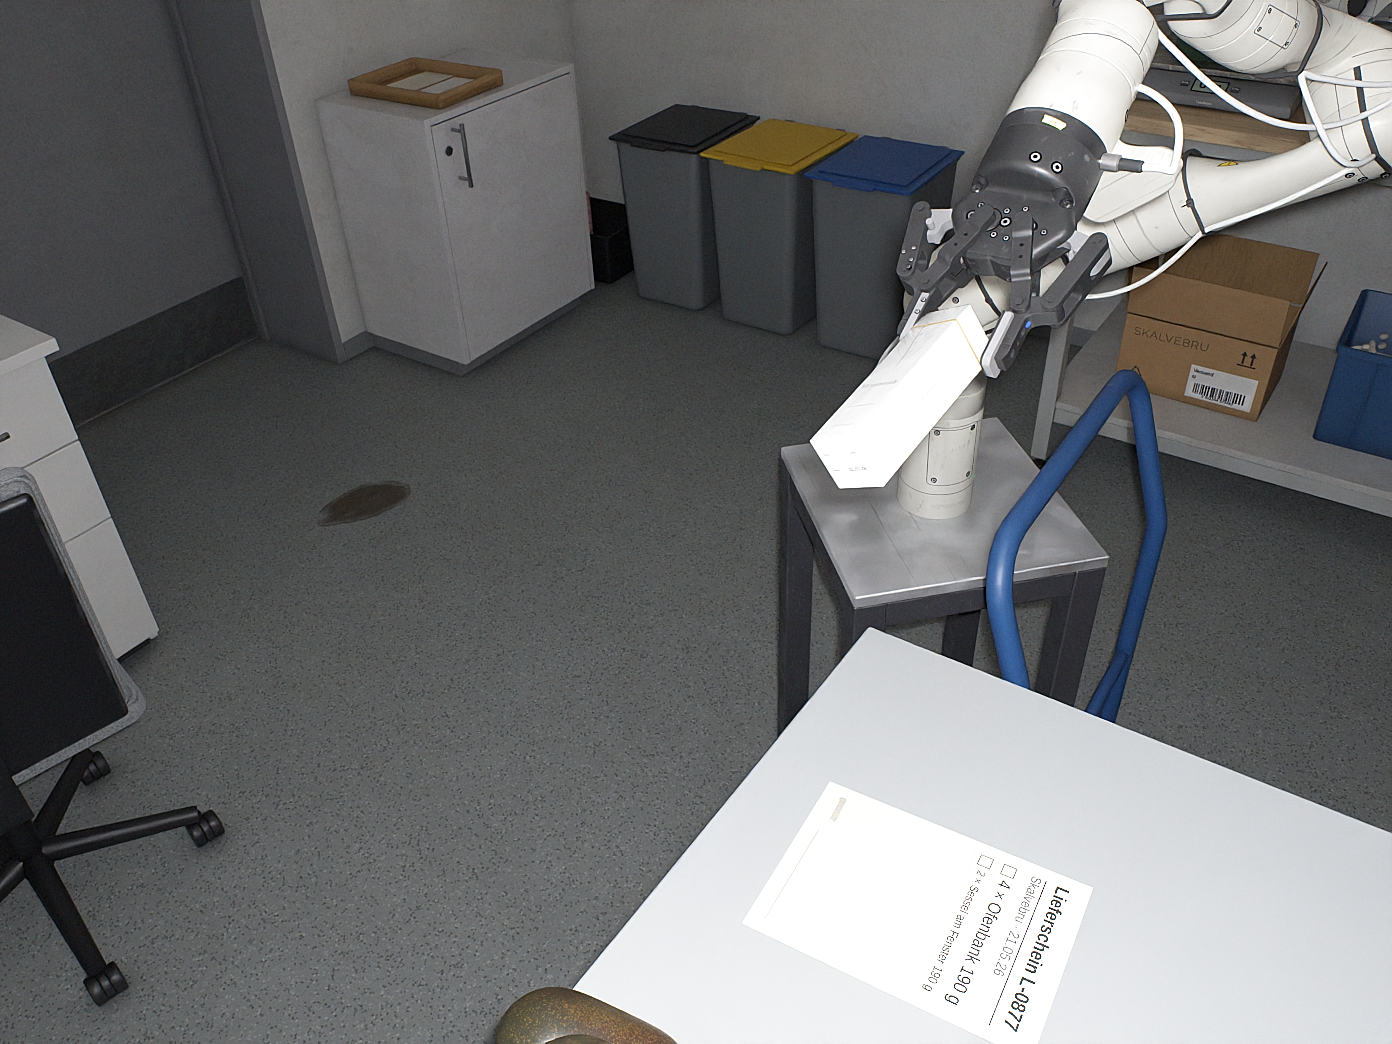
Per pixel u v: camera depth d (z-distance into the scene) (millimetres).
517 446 3001
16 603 1373
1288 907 793
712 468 2883
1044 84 723
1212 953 767
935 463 1329
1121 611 2389
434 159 2905
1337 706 2146
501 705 2233
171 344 3313
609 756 2116
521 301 3364
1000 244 721
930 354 677
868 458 646
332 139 3075
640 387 3230
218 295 3393
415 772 2101
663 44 3621
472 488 2849
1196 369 2622
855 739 937
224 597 2535
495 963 1776
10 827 1505
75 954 1724
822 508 1402
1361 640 2289
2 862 1840
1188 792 879
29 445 2008
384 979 1759
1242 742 2084
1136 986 750
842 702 971
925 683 986
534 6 3612
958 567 1300
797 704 1763
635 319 3580
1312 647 2279
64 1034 1698
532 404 3175
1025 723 944
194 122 3153
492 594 2510
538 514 2749
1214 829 849
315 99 3033
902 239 3043
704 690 2247
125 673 1688
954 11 3041
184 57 3050
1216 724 2122
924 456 1330
